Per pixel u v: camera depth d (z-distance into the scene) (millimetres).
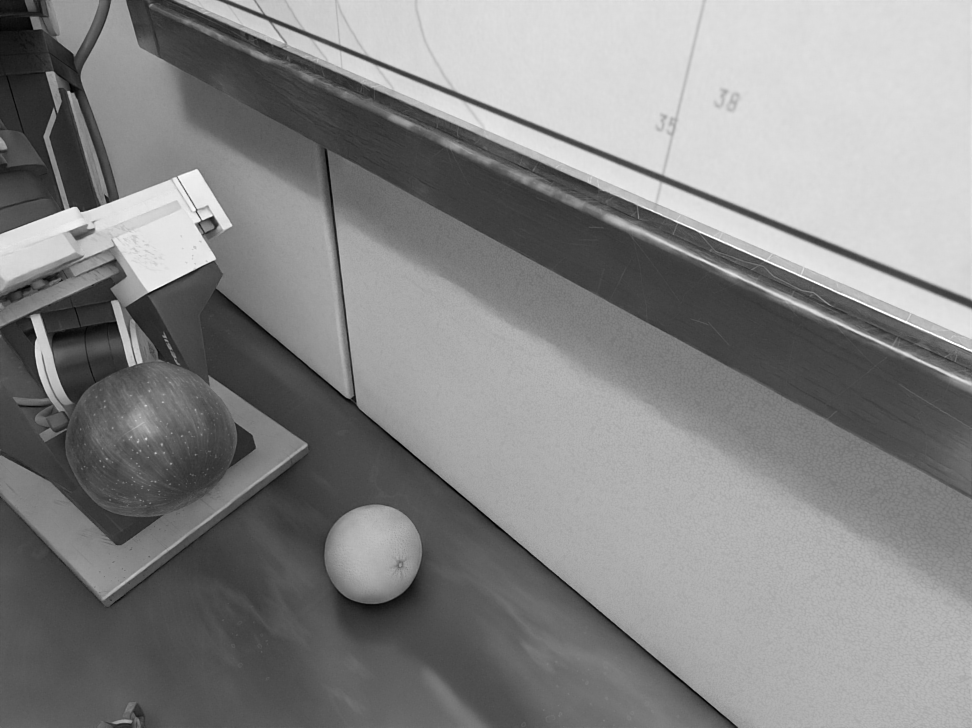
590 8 275
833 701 387
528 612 535
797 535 350
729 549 391
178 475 276
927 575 306
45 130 467
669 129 275
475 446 549
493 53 322
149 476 270
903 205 226
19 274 259
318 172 529
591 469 451
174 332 313
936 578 303
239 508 597
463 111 355
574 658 509
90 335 498
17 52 452
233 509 592
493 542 583
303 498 608
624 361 382
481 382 498
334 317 627
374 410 659
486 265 431
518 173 329
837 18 215
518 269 410
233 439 303
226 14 480
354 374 654
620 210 302
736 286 268
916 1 199
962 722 329
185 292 315
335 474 631
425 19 344
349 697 478
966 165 209
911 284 236
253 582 543
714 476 373
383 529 499
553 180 323
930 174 216
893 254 235
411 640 513
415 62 364
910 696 345
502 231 353
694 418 363
